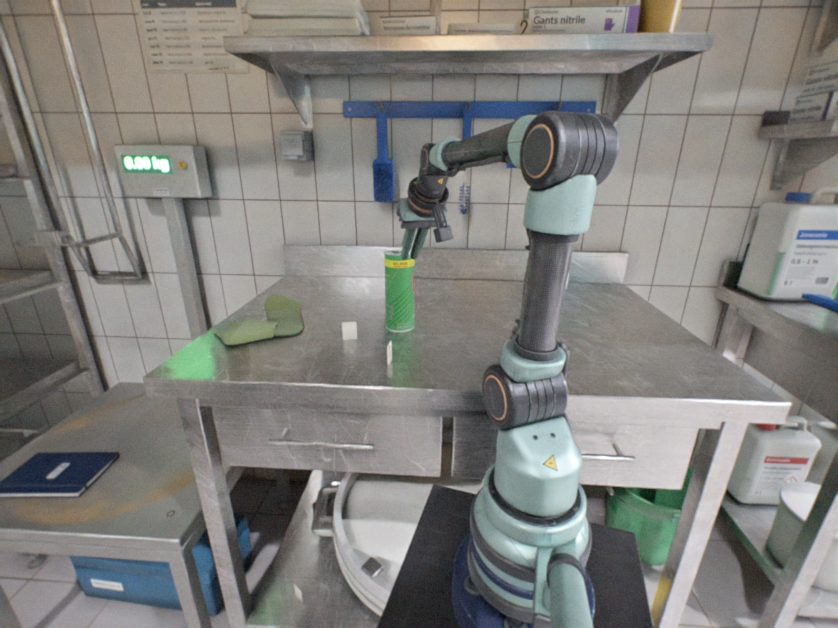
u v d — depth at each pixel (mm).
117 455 1101
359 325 953
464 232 1294
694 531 804
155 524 905
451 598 540
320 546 1192
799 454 1270
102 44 1170
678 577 849
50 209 1351
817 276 1111
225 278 1399
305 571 1120
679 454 764
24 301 1479
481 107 1156
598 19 901
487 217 1273
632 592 550
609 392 687
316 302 1102
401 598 540
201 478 834
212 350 823
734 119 1138
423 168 623
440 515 666
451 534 632
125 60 1181
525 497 425
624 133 1167
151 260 1393
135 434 1197
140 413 1295
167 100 1211
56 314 1490
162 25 1143
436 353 820
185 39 1151
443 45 887
